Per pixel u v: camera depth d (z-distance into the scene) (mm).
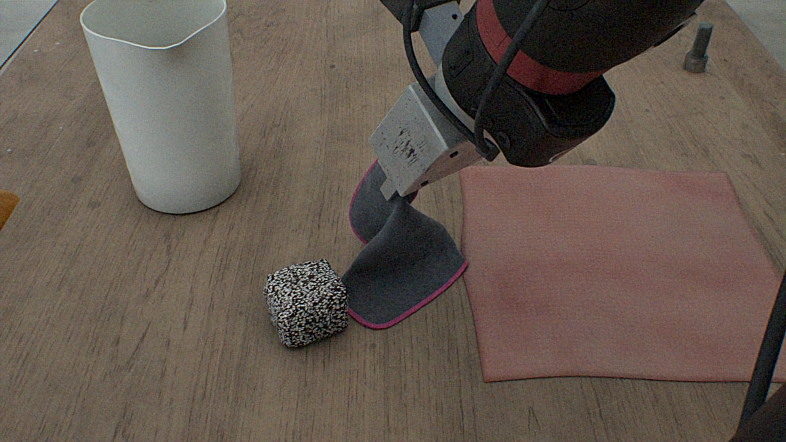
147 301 658
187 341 622
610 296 668
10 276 680
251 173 812
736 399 581
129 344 618
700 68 1004
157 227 738
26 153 1364
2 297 659
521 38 331
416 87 480
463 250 714
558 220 753
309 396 579
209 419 561
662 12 342
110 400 574
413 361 608
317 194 783
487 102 360
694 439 552
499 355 612
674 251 718
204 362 605
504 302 660
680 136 882
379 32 1094
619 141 871
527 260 705
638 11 341
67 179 799
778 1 3113
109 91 670
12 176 1307
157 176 719
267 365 603
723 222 753
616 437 553
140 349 614
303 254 709
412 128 495
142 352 612
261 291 669
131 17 725
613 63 379
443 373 599
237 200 774
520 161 452
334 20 1125
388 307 652
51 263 695
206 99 683
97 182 795
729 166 834
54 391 579
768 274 693
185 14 738
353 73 993
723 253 715
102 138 863
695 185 802
